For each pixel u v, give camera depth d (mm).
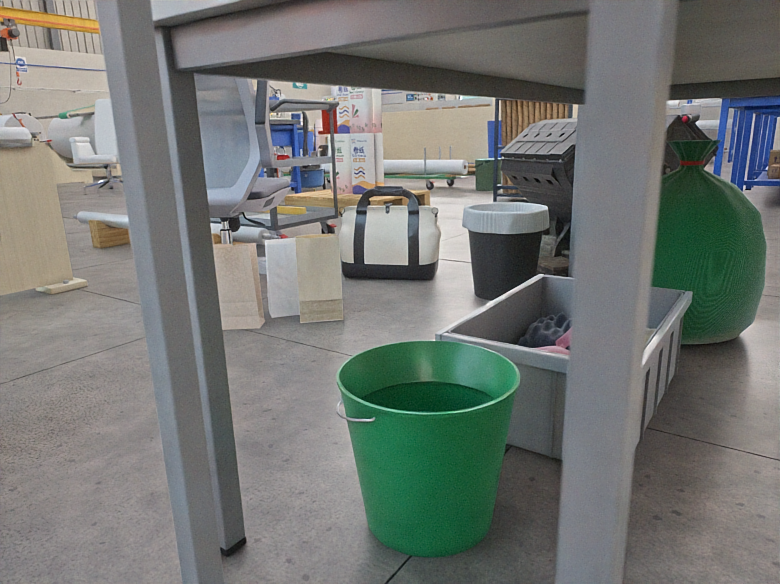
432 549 864
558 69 1315
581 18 719
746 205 1582
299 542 911
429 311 2078
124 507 1012
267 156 2087
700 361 1565
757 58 1215
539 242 2150
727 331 1632
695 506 969
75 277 2779
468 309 2088
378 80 1051
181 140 723
